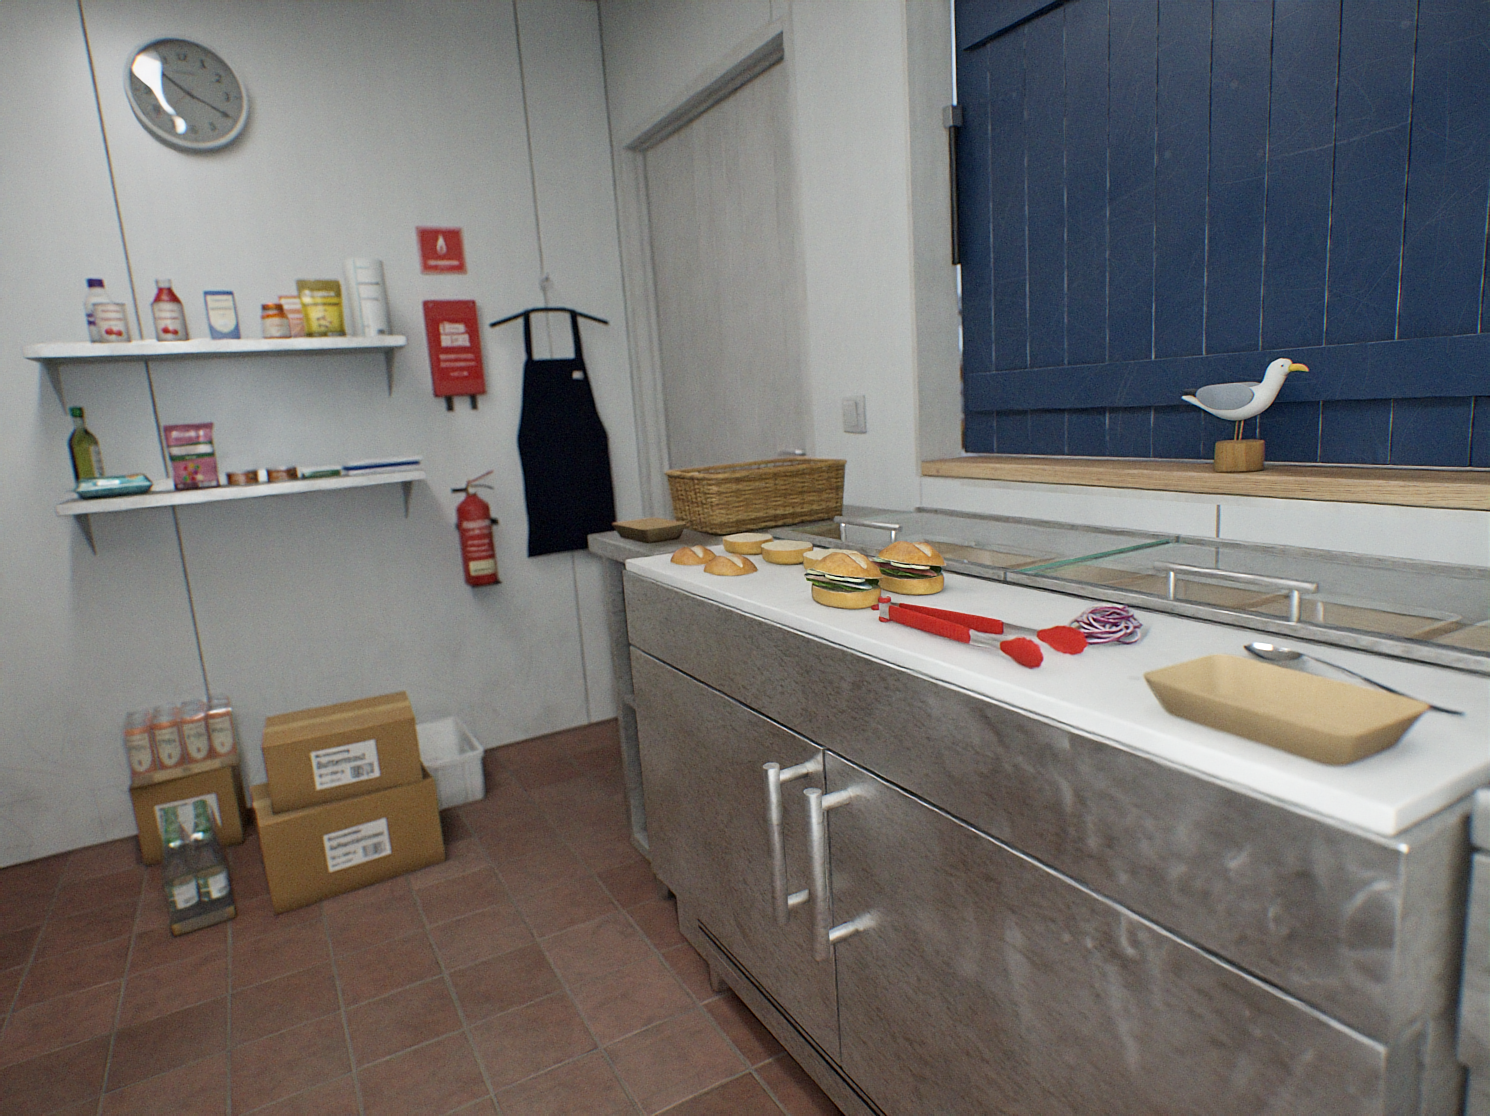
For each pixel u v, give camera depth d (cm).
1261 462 137.8
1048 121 171.2
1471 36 113.9
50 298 247.0
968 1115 98.8
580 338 314.7
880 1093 114.3
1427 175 120.1
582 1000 182.6
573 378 316.3
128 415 258.9
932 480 196.2
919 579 121.2
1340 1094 61.5
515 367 311.0
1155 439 161.6
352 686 298.1
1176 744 69.1
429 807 239.7
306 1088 163.8
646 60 284.1
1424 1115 61.8
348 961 201.5
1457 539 112.5
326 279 264.1
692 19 255.8
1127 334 163.3
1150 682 73.4
